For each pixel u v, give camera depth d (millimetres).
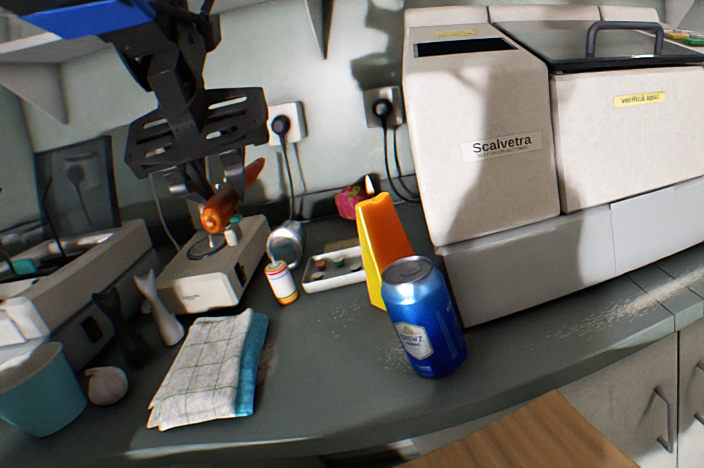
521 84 356
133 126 87
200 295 233
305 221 596
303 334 300
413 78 294
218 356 177
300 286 391
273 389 201
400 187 745
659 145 475
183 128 123
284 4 522
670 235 515
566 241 417
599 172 429
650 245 495
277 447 143
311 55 587
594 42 419
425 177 312
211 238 326
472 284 354
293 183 594
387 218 404
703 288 468
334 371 264
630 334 385
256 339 241
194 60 115
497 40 448
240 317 251
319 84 609
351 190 585
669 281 487
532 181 381
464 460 196
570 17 681
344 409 222
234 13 440
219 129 154
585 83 399
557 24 666
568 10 681
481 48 400
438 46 395
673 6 1087
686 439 541
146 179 297
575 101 395
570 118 395
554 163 395
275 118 511
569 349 359
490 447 213
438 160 318
